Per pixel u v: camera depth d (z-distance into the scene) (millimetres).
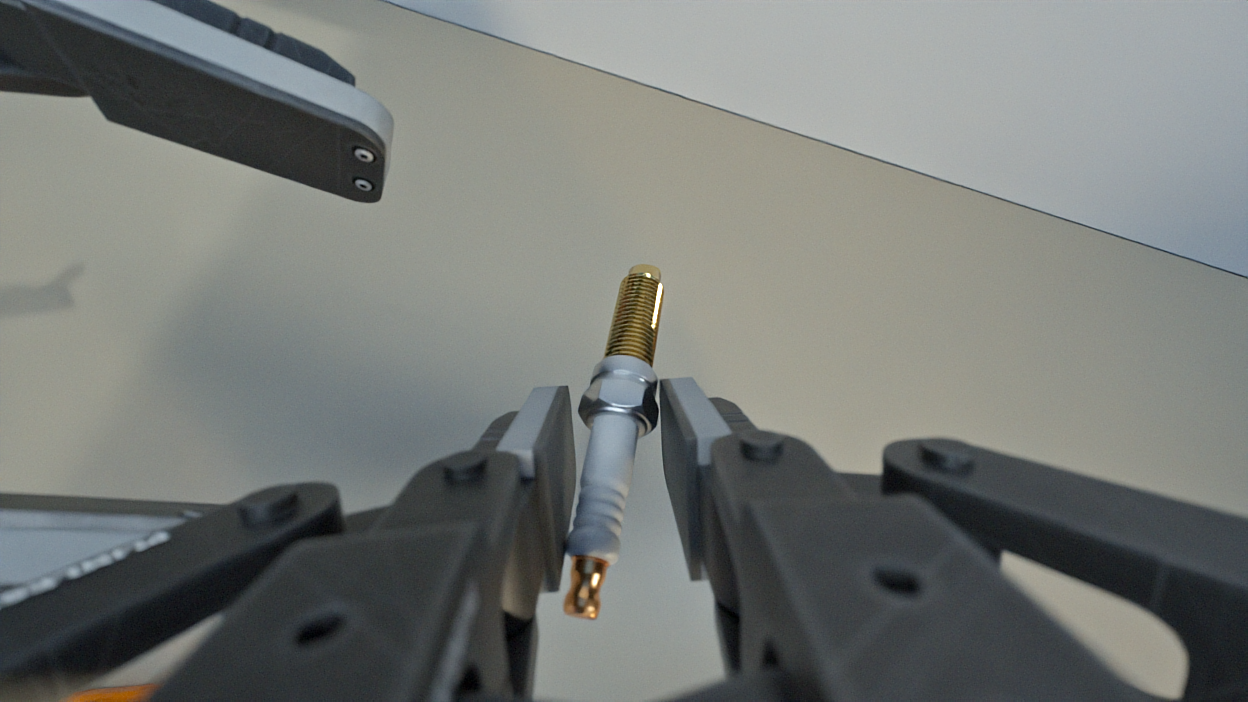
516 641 54
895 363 481
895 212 538
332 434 430
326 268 480
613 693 380
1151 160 459
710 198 531
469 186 519
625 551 413
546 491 63
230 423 429
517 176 526
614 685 382
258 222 492
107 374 436
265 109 66
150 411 428
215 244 482
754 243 516
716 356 473
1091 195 511
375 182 80
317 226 494
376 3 594
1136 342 503
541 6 530
